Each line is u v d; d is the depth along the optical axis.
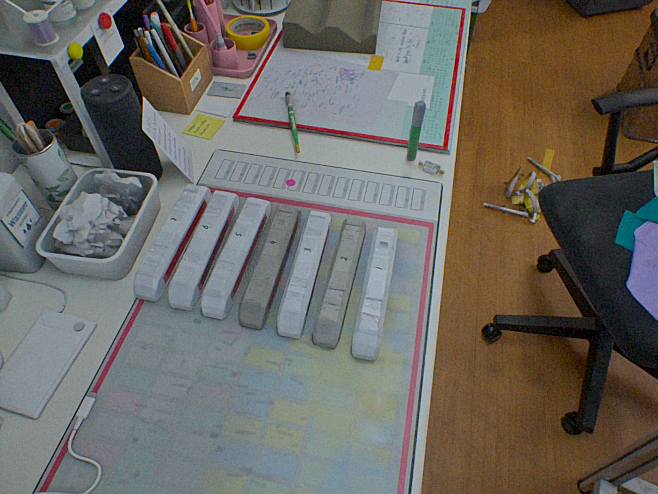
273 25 1.144
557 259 1.525
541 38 2.481
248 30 1.138
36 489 0.546
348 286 0.670
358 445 0.575
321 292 0.703
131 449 0.572
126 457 0.567
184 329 0.667
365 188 0.828
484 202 1.800
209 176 0.846
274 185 0.833
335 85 0.995
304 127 0.913
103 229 0.702
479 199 1.809
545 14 2.626
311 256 0.694
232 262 0.687
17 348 0.647
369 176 0.846
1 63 0.797
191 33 0.998
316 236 0.717
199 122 0.940
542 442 1.284
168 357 0.642
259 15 1.187
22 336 0.666
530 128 2.054
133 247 0.722
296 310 0.642
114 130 0.730
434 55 1.061
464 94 2.197
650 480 1.228
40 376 0.623
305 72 1.022
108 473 0.556
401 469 0.559
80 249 0.684
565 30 2.528
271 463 0.563
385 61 1.047
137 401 0.607
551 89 2.220
